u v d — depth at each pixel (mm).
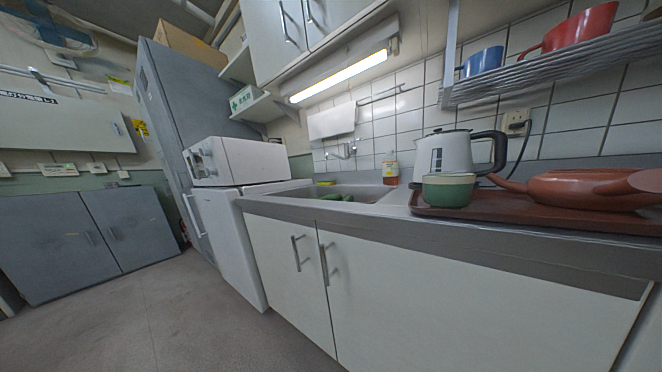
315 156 896
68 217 904
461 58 465
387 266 270
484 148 487
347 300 360
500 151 366
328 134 740
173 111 746
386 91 562
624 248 123
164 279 1014
